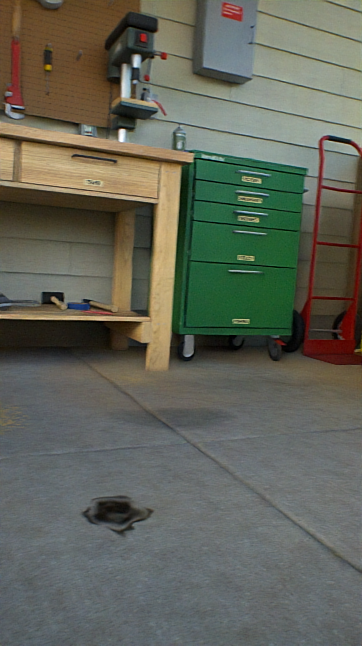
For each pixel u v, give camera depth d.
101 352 2.681
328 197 3.319
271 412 1.754
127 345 2.806
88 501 1.023
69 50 2.541
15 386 1.876
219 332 2.582
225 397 1.917
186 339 2.553
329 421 1.692
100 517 0.961
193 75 2.869
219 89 2.936
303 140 3.192
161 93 2.813
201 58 2.765
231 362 2.639
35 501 1.008
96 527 0.925
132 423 1.535
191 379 2.183
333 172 3.309
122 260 2.739
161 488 1.104
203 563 0.835
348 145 3.331
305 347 3.008
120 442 1.368
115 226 2.799
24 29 2.450
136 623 0.686
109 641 0.650
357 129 3.353
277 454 1.355
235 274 2.560
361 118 3.346
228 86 2.957
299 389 2.128
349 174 3.361
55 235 2.675
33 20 2.461
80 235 2.726
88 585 0.759
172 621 0.694
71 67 2.554
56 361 2.374
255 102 3.032
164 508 1.014
